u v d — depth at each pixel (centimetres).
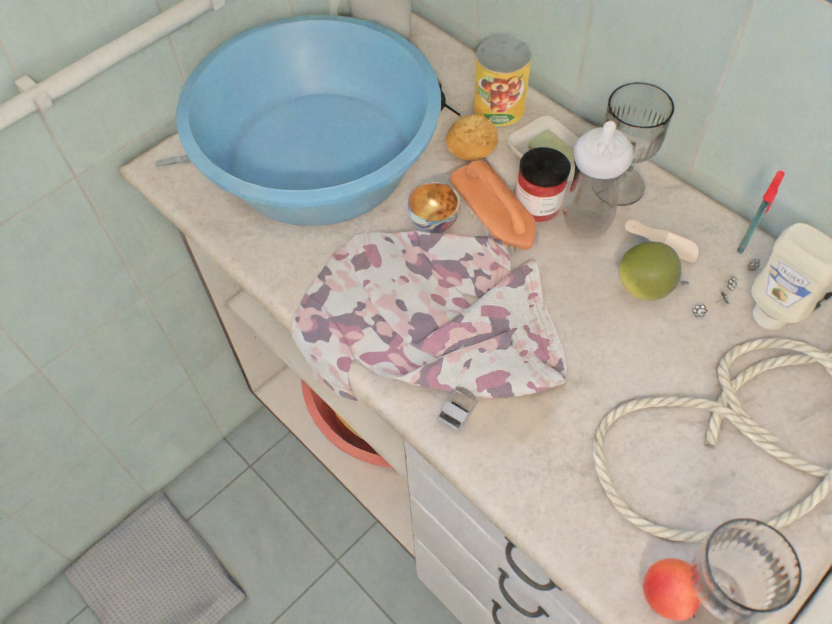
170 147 118.5
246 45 114.9
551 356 97.1
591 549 85.1
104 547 174.9
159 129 119.3
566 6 109.4
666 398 92.9
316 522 177.6
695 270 103.8
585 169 96.0
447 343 95.5
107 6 101.4
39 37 97.4
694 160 109.6
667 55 102.0
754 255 104.8
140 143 118.3
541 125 117.6
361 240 106.8
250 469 184.8
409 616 166.5
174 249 137.3
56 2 96.3
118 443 160.1
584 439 91.7
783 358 95.2
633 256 98.2
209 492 182.2
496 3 119.1
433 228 105.2
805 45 87.6
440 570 139.2
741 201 108.1
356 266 104.4
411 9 135.3
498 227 104.1
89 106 108.3
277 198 98.4
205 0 106.0
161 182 114.8
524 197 105.6
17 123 102.2
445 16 129.8
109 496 169.4
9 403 131.4
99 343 138.2
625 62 107.8
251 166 115.5
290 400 180.8
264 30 115.2
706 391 94.5
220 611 165.4
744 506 87.1
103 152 114.5
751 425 90.9
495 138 114.5
